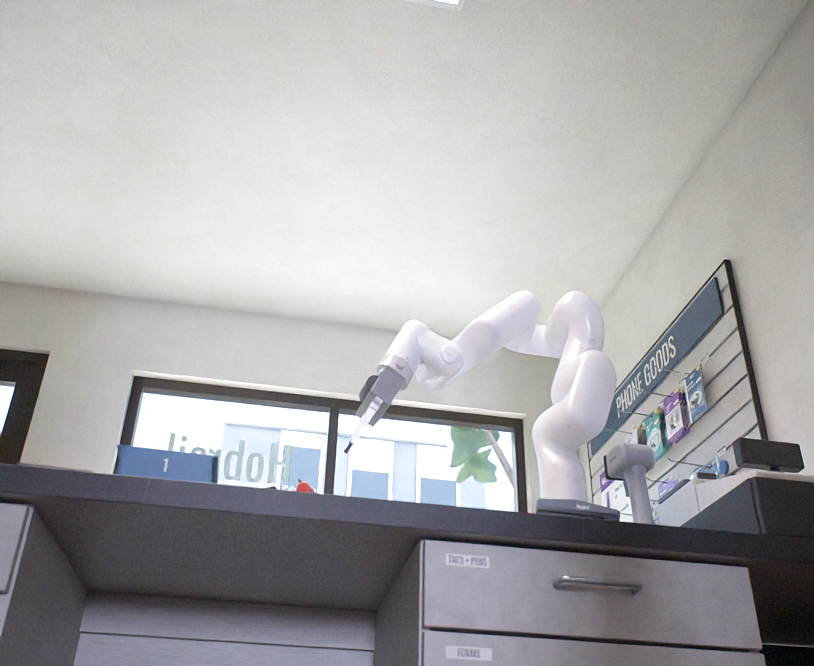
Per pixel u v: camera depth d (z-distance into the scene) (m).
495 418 3.699
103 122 2.711
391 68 2.493
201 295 3.564
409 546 1.270
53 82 2.571
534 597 1.207
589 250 3.229
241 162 2.856
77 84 2.576
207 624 1.564
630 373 3.135
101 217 3.129
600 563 1.253
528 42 2.400
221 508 1.152
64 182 2.965
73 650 1.486
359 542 1.259
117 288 3.534
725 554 1.268
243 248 3.272
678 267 2.872
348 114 2.655
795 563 1.296
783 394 2.186
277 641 1.574
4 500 1.137
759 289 2.352
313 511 1.175
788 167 2.273
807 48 2.243
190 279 3.463
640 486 1.454
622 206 3.003
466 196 2.977
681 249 2.864
